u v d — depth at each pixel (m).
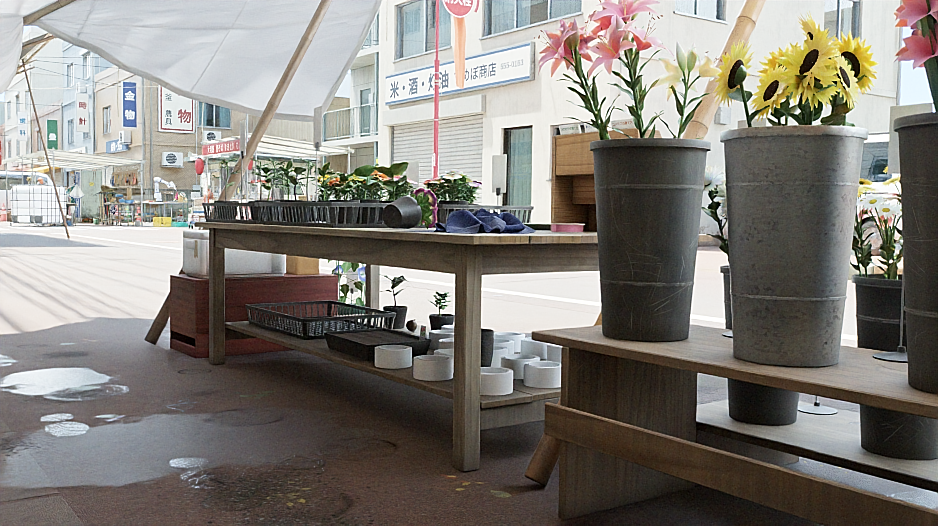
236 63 4.632
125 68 4.747
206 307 3.387
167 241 15.406
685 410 1.827
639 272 1.581
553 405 1.650
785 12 17.729
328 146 22.119
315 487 1.823
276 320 3.323
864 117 19.521
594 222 2.458
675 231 1.573
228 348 3.446
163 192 37.589
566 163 2.362
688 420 1.834
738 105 17.040
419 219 2.342
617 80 15.171
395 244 2.175
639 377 1.744
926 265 1.148
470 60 18.199
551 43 1.707
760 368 1.329
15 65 4.603
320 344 2.781
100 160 28.939
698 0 16.366
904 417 1.572
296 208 2.747
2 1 4.270
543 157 16.536
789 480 1.240
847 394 1.181
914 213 1.162
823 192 1.313
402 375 2.273
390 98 20.856
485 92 17.975
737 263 1.394
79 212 32.014
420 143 20.207
